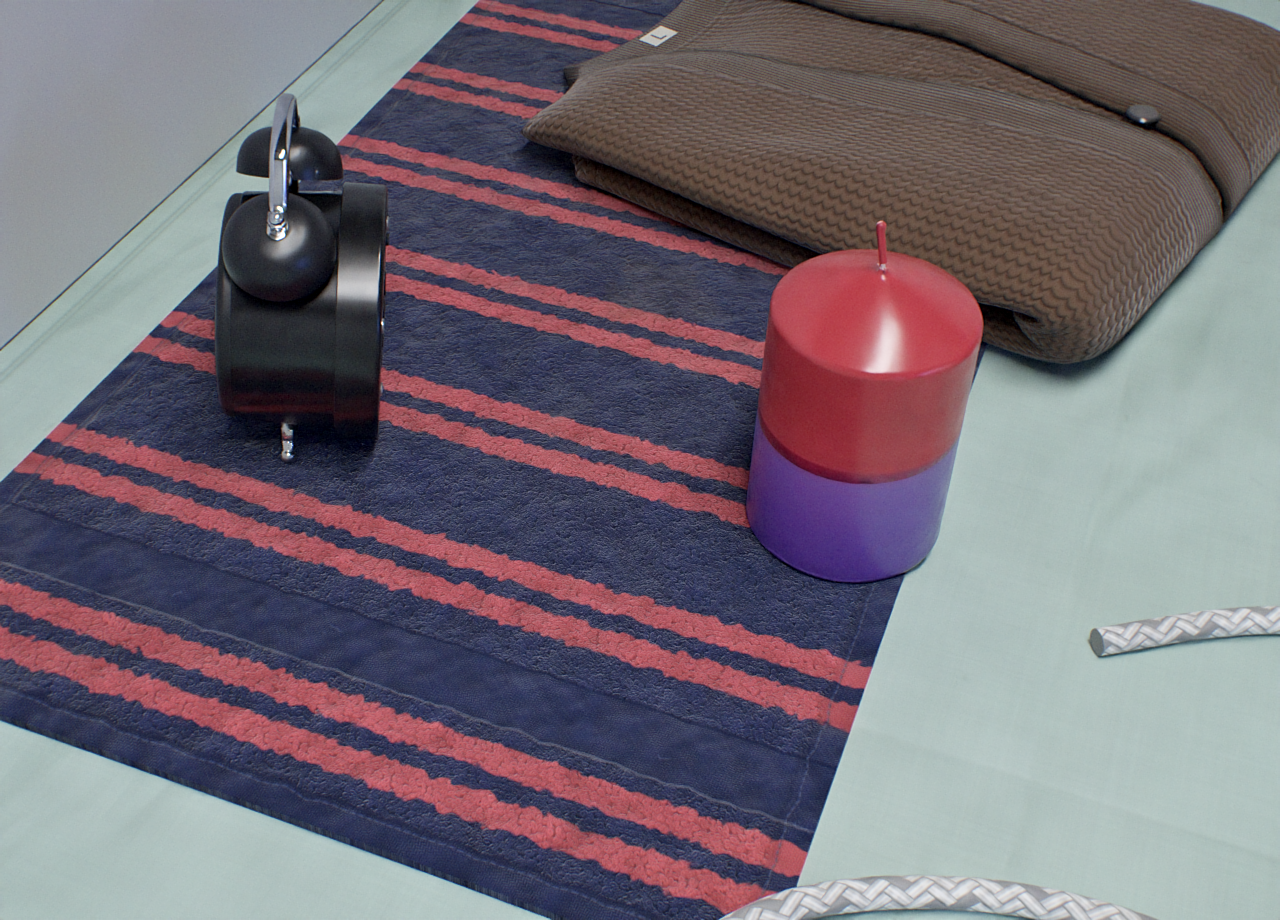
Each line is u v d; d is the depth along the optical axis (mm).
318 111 784
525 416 614
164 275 682
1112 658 536
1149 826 487
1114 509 589
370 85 804
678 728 505
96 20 644
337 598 543
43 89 624
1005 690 525
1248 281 697
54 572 549
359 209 550
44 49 619
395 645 528
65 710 505
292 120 526
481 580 550
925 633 542
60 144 643
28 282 647
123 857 470
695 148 684
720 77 733
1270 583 564
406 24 852
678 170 679
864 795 493
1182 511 590
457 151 753
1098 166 656
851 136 684
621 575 554
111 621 533
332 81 806
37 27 612
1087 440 618
